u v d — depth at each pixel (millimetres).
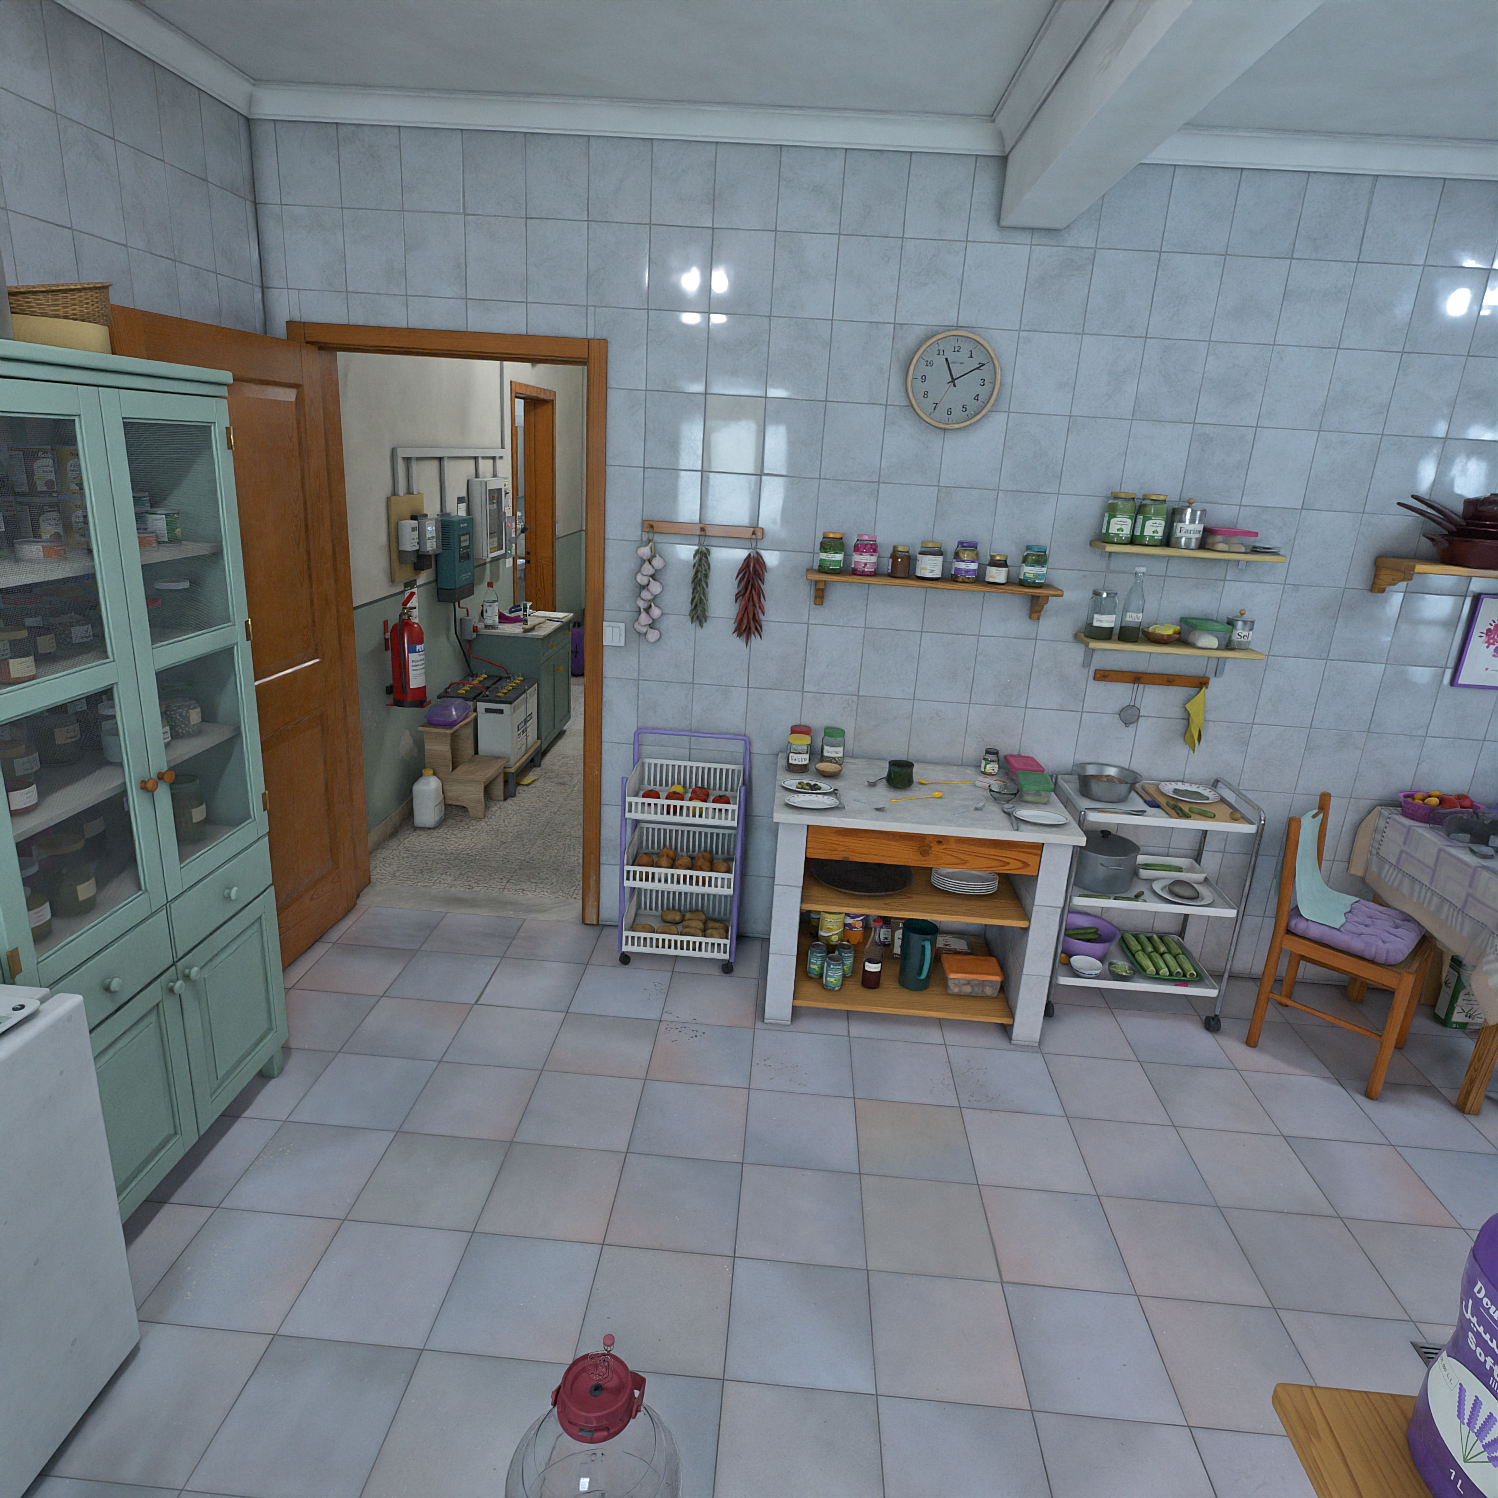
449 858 4328
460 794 4773
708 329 3146
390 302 3178
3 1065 1541
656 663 3489
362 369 3939
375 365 4053
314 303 3193
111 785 2057
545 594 7295
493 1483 1763
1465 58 2288
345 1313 2082
